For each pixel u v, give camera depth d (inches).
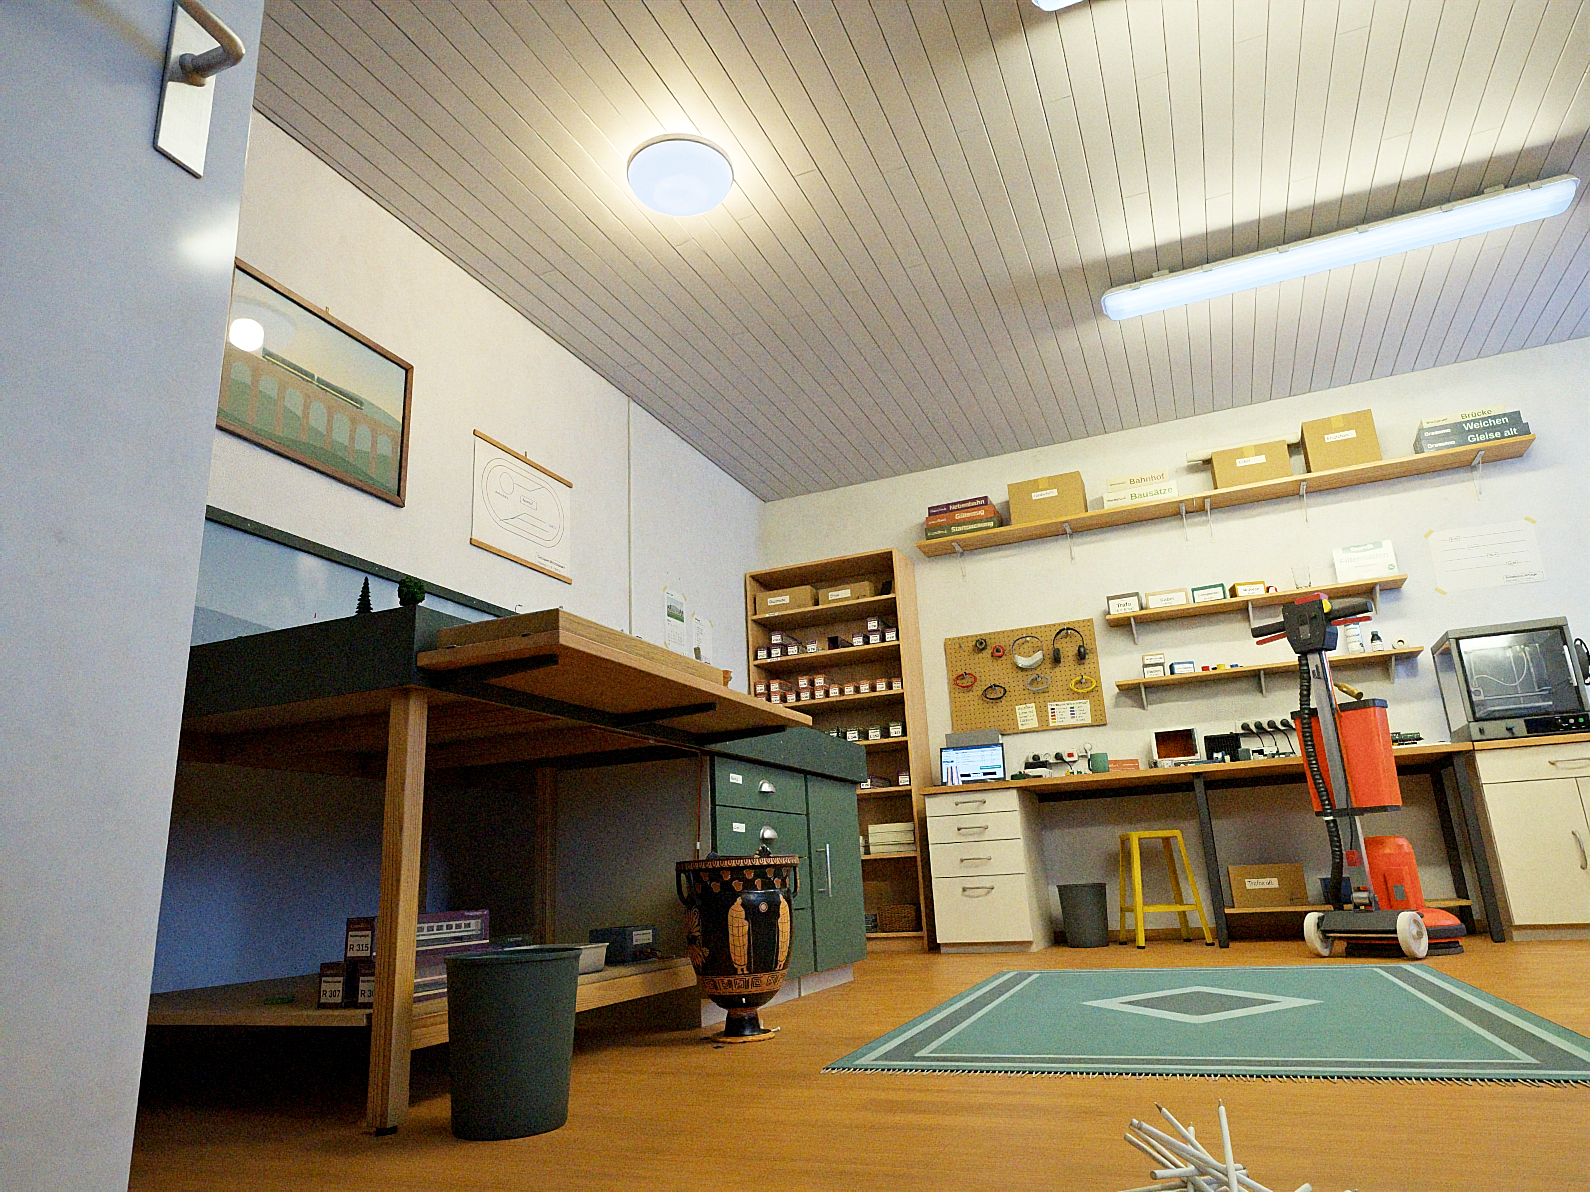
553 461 164.94
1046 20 111.40
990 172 135.06
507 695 76.40
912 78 118.51
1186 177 138.00
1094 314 171.45
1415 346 187.23
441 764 112.44
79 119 29.15
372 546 125.13
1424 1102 57.33
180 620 29.91
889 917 198.95
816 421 205.46
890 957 182.87
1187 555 205.86
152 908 27.86
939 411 203.76
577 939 111.10
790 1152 53.49
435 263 144.65
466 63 113.22
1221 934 166.84
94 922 26.34
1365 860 142.19
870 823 217.84
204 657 75.92
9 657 25.31
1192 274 155.34
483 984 61.14
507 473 152.67
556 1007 62.44
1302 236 152.40
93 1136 25.57
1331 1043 75.78
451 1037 62.00
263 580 109.35
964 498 227.73
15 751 25.13
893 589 228.33
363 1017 64.34
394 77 114.61
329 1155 57.85
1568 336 186.39
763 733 101.22
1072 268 157.54
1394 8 112.13
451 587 137.45
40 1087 24.58
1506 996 96.63
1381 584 186.06
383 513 127.72
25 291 26.98
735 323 168.21
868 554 217.66
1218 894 168.37
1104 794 198.32
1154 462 212.87
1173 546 207.36
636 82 117.07
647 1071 79.66
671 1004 105.03
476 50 111.55
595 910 111.06
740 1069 78.49
